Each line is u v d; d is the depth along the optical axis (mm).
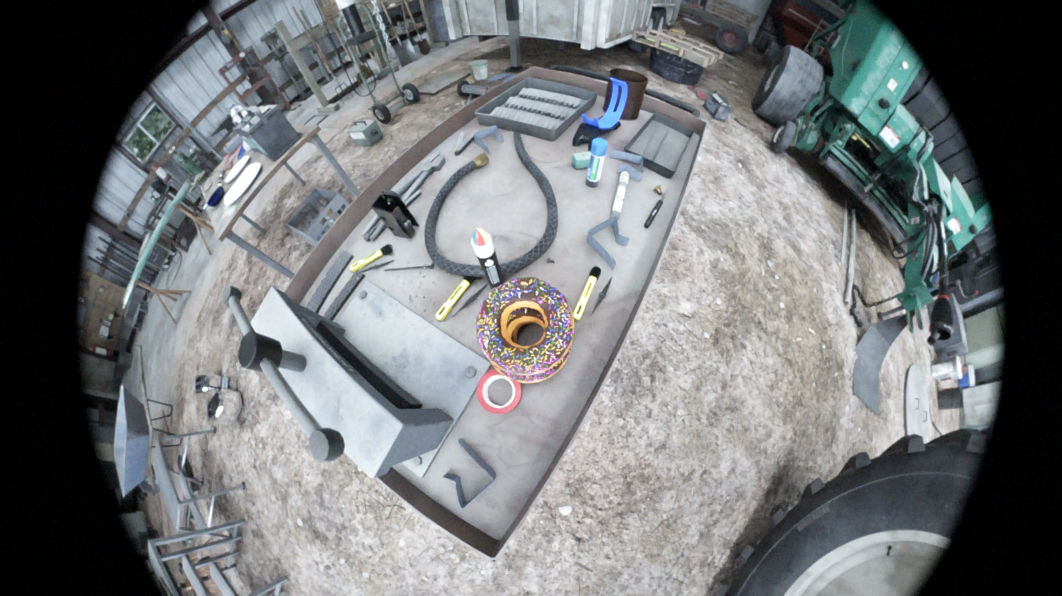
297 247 1410
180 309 1300
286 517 851
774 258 1343
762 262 1329
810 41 2232
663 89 2057
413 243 403
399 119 1862
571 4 1288
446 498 285
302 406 130
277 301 211
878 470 360
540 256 390
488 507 283
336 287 381
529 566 865
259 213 1595
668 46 1793
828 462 912
